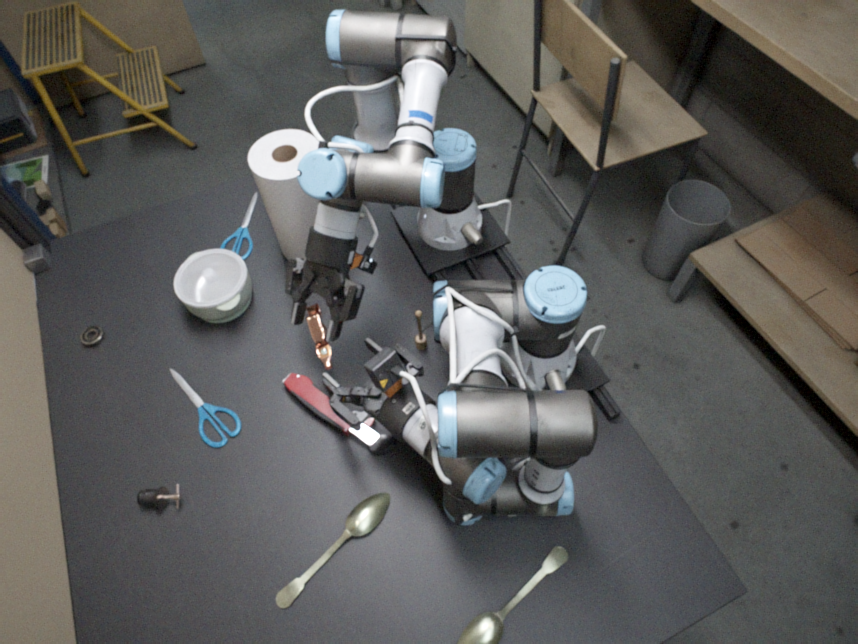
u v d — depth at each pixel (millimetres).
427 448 746
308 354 1014
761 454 1618
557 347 850
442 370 991
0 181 1571
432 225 1069
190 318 1061
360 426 800
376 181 711
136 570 828
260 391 978
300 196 966
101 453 924
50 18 2084
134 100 2179
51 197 2053
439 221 1056
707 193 1802
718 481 1581
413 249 1104
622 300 1911
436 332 815
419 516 860
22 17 2204
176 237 1169
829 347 1547
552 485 723
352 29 762
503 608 782
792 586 1434
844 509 1532
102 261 1140
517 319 800
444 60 761
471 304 758
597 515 855
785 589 1431
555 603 792
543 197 2171
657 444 1642
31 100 2445
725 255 1723
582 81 1535
